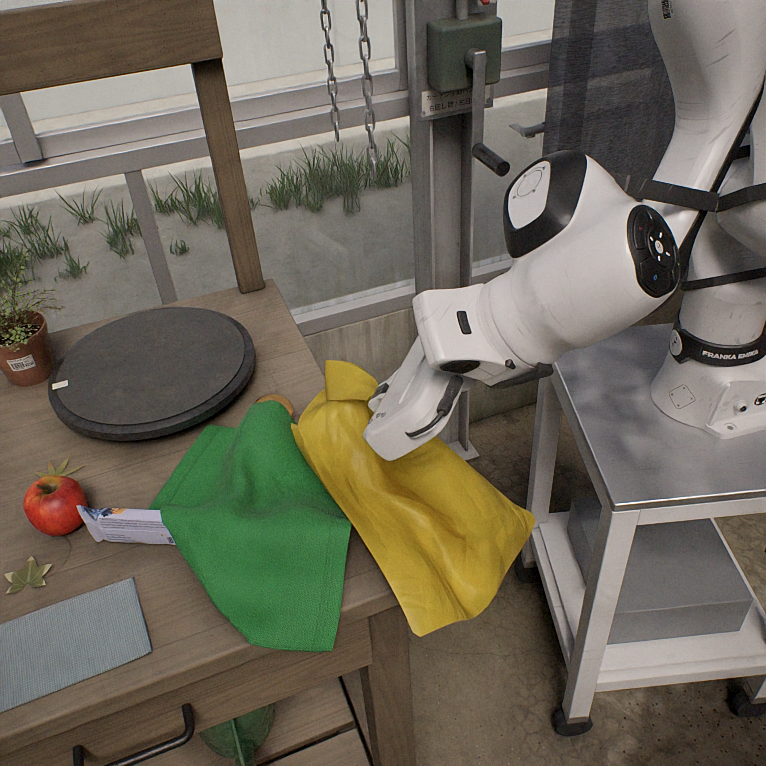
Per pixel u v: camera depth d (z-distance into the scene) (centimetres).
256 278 121.0
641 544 136.9
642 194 62.0
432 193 150.0
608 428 109.3
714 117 64.5
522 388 210.3
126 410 94.3
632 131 144.9
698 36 60.9
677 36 62.5
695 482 100.3
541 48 155.2
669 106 149.8
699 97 64.9
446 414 60.9
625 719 144.2
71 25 89.3
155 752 73.5
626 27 130.6
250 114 141.0
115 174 134.8
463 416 195.7
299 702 128.1
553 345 59.0
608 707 146.2
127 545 82.9
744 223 87.3
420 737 143.8
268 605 74.9
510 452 201.5
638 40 133.1
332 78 102.5
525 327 58.7
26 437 97.8
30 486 82.9
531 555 161.4
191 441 95.4
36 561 81.9
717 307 97.7
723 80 62.4
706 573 131.4
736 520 179.6
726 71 61.9
